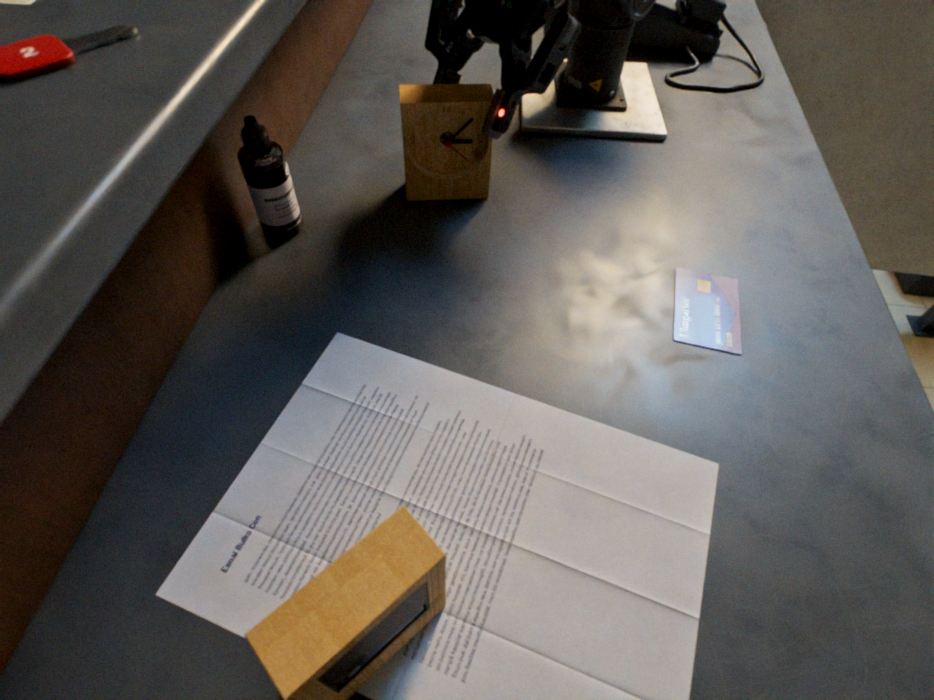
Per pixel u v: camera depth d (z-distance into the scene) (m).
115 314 0.345
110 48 0.225
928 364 1.526
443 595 0.295
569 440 0.388
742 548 0.347
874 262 1.435
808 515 0.361
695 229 0.527
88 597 0.318
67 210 0.167
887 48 1.037
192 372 0.412
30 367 0.154
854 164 1.228
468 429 0.390
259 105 0.498
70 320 0.167
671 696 0.298
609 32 0.570
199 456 0.372
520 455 0.380
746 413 0.406
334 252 0.492
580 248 0.506
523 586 0.329
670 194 0.558
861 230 1.363
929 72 1.061
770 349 0.443
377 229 0.512
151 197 0.197
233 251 0.484
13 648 0.299
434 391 0.408
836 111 1.142
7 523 0.285
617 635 0.315
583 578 0.333
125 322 0.355
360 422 0.391
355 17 0.731
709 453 0.386
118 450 0.364
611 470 0.375
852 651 0.314
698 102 0.666
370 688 0.296
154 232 0.373
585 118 0.620
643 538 0.348
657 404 0.408
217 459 0.371
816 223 0.538
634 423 0.398
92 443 0.339
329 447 0.379
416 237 0.507
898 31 1.013
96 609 0.315
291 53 0.551
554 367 0.425
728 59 0.734
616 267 0.493
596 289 0.476
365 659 0.265
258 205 0.469
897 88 1.091
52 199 0.169
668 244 0.513
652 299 0.471
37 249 0.157
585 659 0.307
